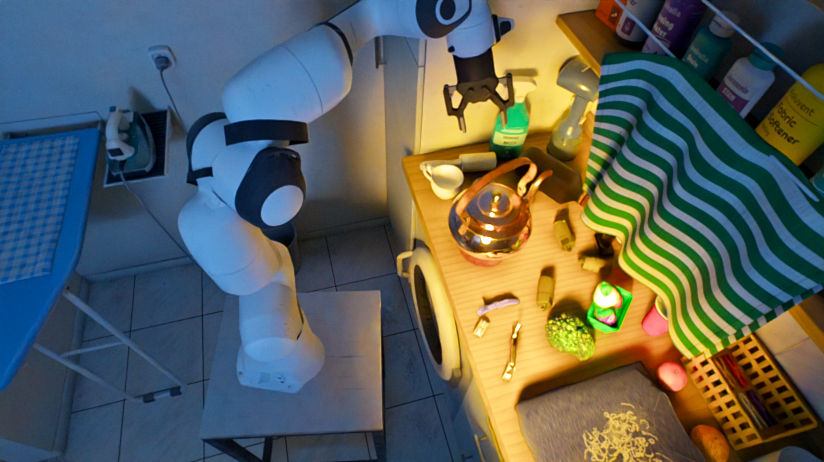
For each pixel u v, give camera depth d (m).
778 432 0.944
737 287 0.460
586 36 1.060
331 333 1.225
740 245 0.459
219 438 1.087
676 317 0.557
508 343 1.042
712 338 0.510
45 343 1.720
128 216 1.837
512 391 0.979
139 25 1.279
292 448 1.720
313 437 1.745
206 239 0.657
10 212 1.202
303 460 1.697
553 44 1.185
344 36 0.698
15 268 1.107
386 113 1.713
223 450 1.197
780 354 0.961
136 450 1.699
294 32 1.413
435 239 1.202
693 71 0.478
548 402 0.915
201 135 0.658
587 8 1.125
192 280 2.118
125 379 1.848
